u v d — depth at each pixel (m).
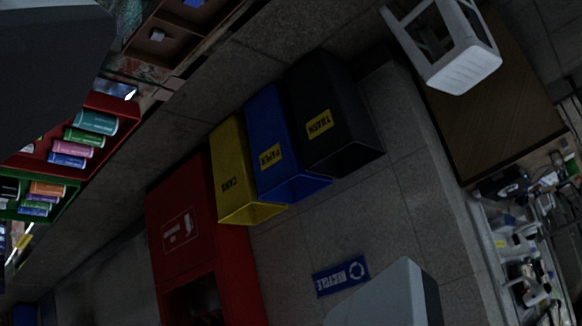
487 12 1.902
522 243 2.436
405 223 1.846
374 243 1.936
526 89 1.726
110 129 0.524
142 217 3.410
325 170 2.020
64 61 0.052
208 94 2.147
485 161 1.825
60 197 0.708
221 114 2.343
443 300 1.652
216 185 2.329
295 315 2.175
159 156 2.590
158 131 2.336
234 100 2.252
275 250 2.351
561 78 2.890
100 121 0.510
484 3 1.918
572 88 2.866
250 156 2.281
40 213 0.710
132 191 2.940
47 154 0.558
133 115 0.516
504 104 1.795
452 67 1.583
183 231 2.510
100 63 0.063
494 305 1.612
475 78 1.702
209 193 2.425
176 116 2.251
